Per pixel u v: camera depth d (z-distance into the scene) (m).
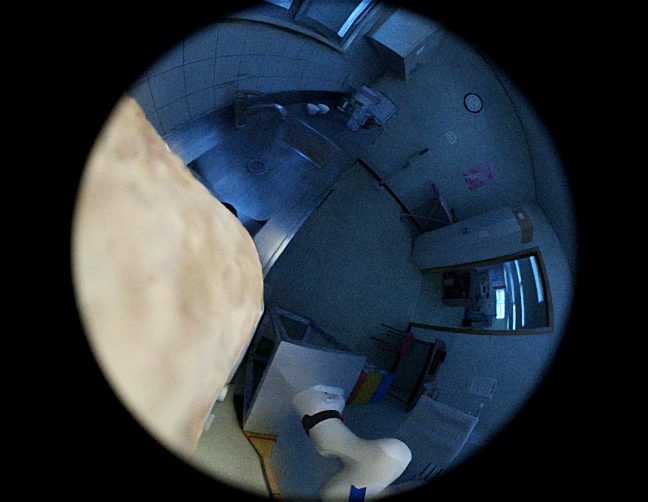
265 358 0.759
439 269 1.834
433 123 0.923
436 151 1.194
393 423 0.444
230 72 0.133
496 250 0.919
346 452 0.082
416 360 1.247
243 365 0.664
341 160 0.538
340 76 0.497
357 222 1.625
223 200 0.292
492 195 1.006
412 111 0.948
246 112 0.282
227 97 0.217
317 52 0.222
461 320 3.796
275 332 0.442
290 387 0.300
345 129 0.650
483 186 1.043
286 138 0.599
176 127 0.153
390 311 1.595
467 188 1.259
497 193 0.921
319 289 1.224
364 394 0.724
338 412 0.238
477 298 1.767
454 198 1.526
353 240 1.532
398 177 1.869
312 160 0.673
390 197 2.172
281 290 1.070
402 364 1.361
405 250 2.027
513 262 1.967
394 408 0.679
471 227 1.234
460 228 1.410
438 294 2.500
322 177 0.461
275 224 0.349
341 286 1.336
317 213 1.389
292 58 0.209
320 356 0.374
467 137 0.765
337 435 0.138
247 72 0.173
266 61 0.169
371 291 1.504
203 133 0.258
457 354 0.856
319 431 0.157
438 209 1.868
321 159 0.647
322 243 1.341
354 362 0.422
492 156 0.670
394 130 1.291
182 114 0.137
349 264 1.436
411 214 2.304
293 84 0.372
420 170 1.561
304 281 1.178
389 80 0.731
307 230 1.296
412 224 2.367
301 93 0.466
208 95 0.156
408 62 0.267
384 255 1.736
